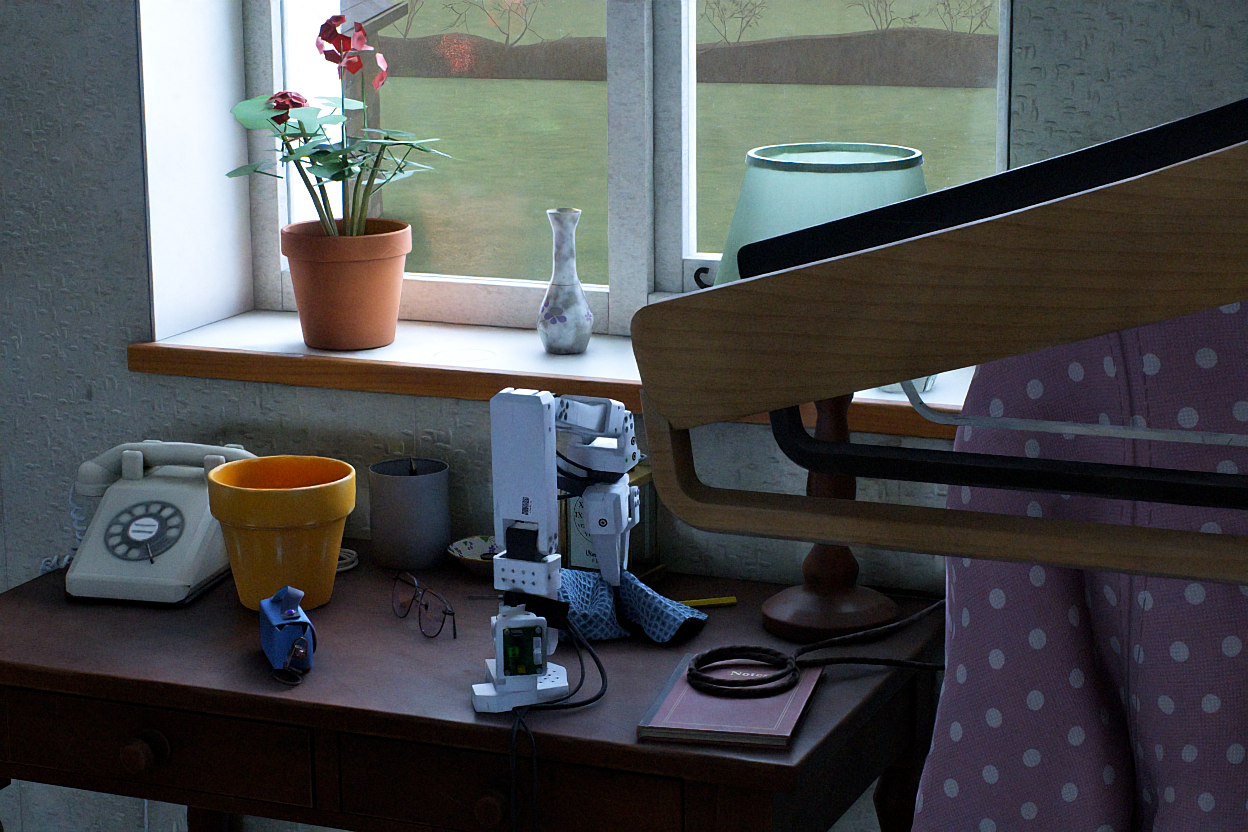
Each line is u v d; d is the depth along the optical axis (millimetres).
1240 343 761
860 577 2671
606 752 2227
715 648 2382
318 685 2378
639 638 2505
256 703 2354
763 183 2407
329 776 2383
